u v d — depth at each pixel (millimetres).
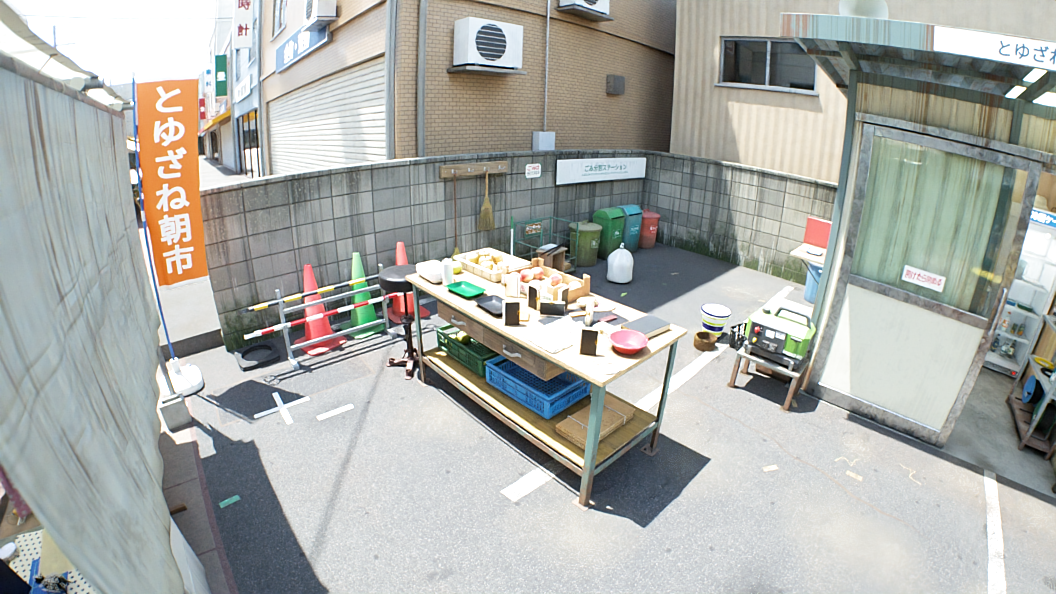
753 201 5576
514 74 5115
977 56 1315
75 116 840
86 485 525
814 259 3109
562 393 2414
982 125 1699
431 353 3010
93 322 856
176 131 2283
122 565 503
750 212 5649
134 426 990
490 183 4805
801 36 1984
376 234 4045
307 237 3567
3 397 325
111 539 526
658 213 6769
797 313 2742
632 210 6053
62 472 439
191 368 2801
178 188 2409
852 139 2377
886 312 2423
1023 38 1115
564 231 5869
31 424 386
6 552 613
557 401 2523
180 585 759
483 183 4740
